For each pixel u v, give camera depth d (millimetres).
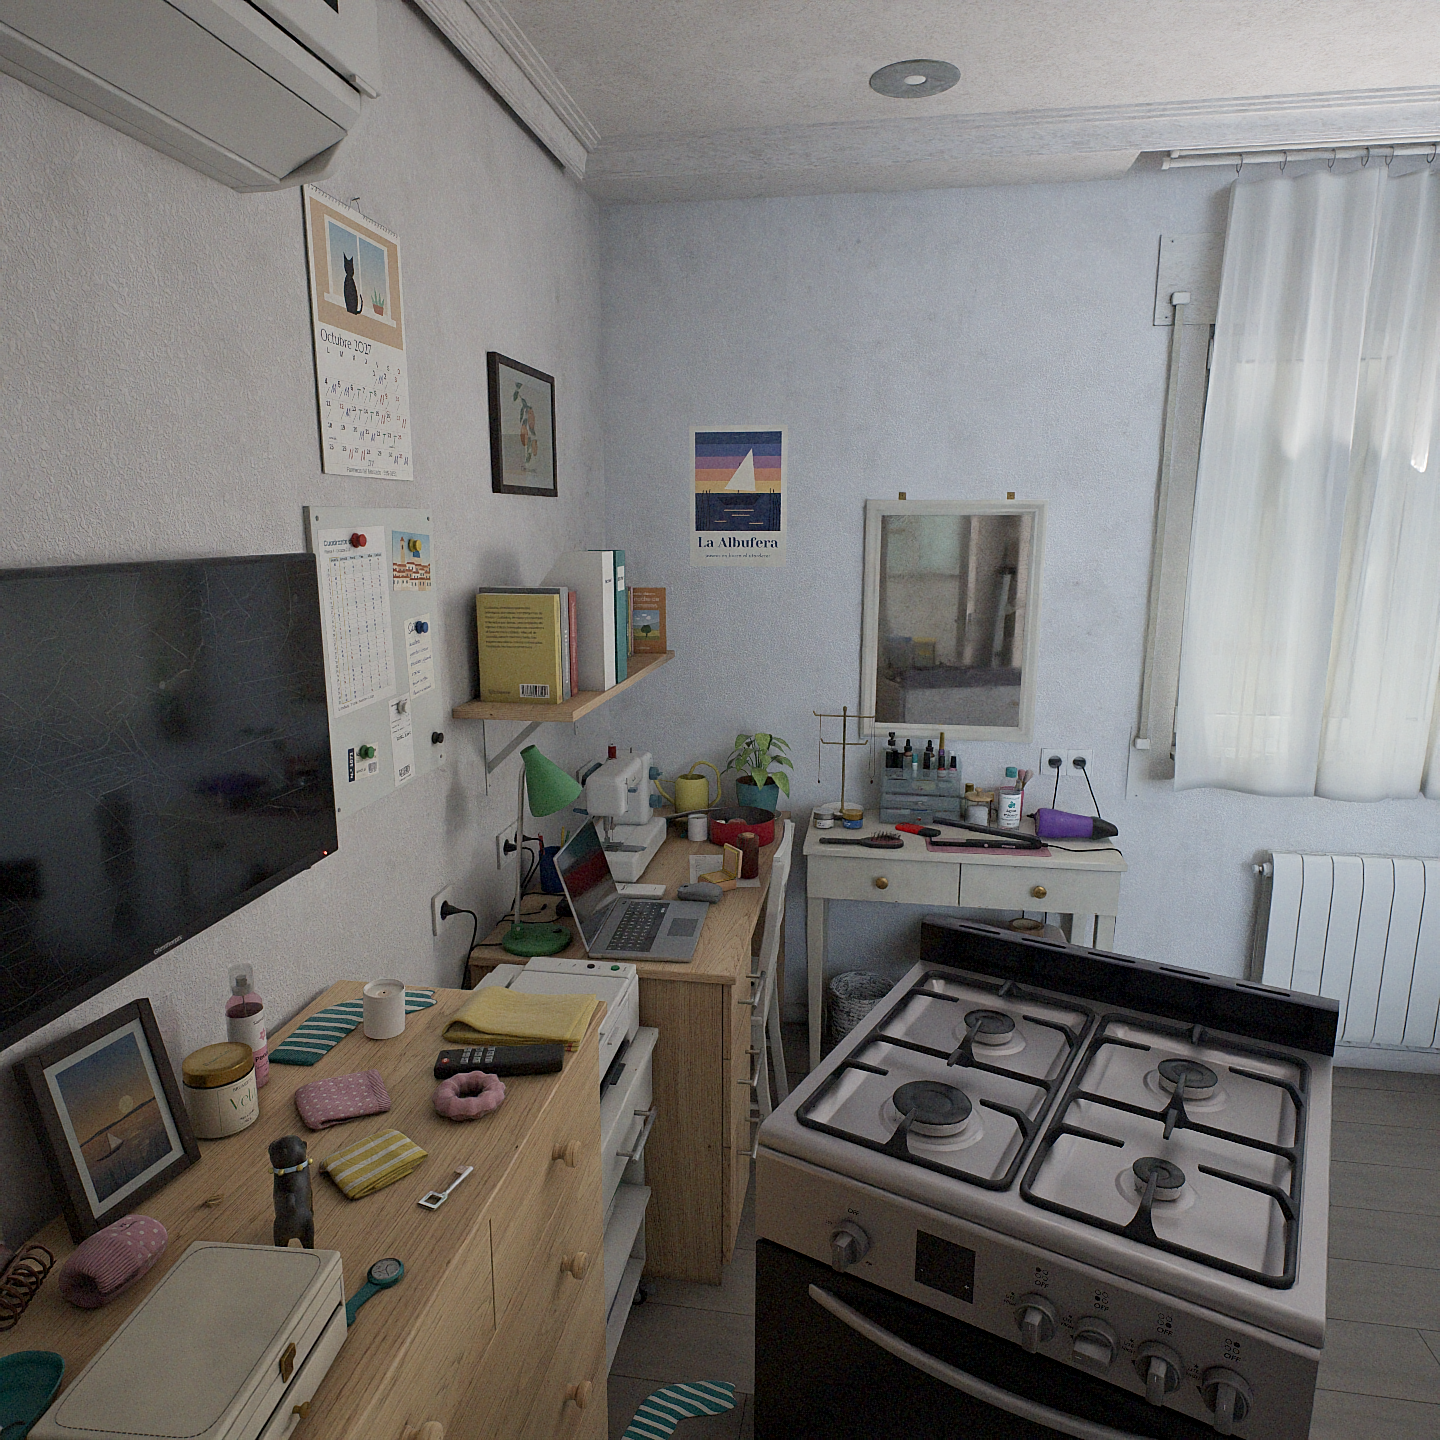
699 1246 2195
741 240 2916
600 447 3063
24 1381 857
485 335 2173
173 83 1061
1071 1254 1051
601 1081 1825
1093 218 2756
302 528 1517
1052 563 2948
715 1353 2025
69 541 1086
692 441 3049
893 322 2891
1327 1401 1916
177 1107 1145
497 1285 1158
